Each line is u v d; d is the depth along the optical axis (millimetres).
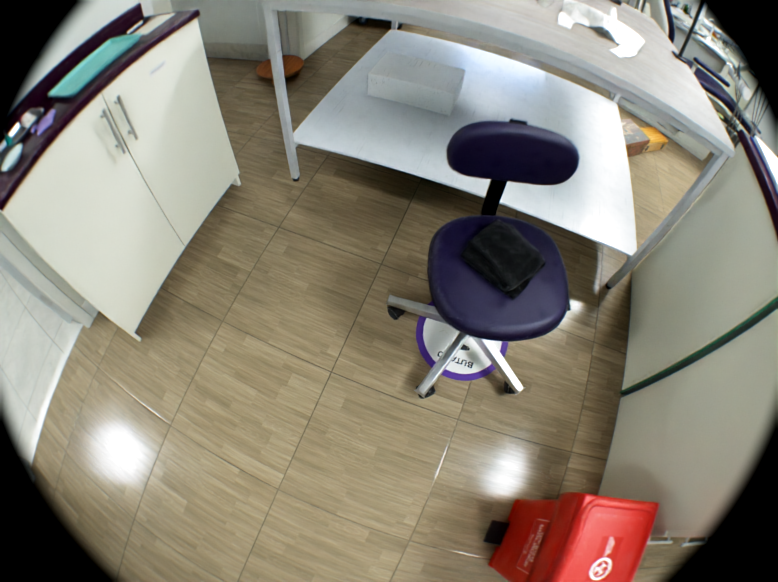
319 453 1115
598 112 1757
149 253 1155
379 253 1486
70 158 670
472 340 1333
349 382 1239
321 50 2265
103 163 804
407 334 1333
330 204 1591
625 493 886
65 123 592
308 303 1369
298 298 1376
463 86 1724
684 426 762
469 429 1178
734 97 2068
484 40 826
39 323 1203
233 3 1789
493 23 785
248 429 1132
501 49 2441
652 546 894
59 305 1035
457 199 1641
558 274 925
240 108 1916
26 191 549
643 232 1644
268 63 2052
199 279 1388
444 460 1124
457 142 802
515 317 861
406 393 1231
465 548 968
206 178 1341
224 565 871
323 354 1281
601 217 1363
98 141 751
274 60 1092
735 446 503
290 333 1309
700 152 2049
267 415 1162
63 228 724
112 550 787
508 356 1308
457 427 1180
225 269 1416
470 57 1898
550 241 976
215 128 1266
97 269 911
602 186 1453
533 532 778
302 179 1654
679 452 728
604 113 1763
